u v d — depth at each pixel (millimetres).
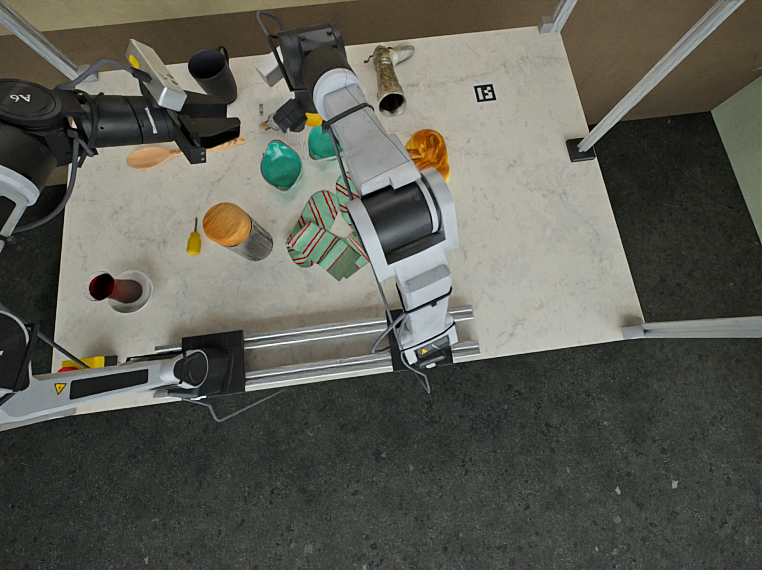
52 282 1617
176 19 981
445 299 347
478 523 1402
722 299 1611
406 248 309
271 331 655
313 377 637
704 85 1607
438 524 1401
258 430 1477
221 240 569
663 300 1609
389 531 1395
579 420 1491
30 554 1373
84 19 948
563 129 788
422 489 1429
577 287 706
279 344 679
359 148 288
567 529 1399
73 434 1471
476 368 1538
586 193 753
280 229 732
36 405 296
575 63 1358
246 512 1408
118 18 957
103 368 372
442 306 364
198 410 1494
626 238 1676
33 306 1592
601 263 718
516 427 1484
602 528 1400
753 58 1465
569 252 723
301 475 1439
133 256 718
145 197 747
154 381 444
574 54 1310
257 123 788
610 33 1233
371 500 1420
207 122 438
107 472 1439
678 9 1169
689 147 1787
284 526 1398
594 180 760
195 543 1383
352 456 1456
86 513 1405
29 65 1063
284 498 1420
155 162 756
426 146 721
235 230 571
